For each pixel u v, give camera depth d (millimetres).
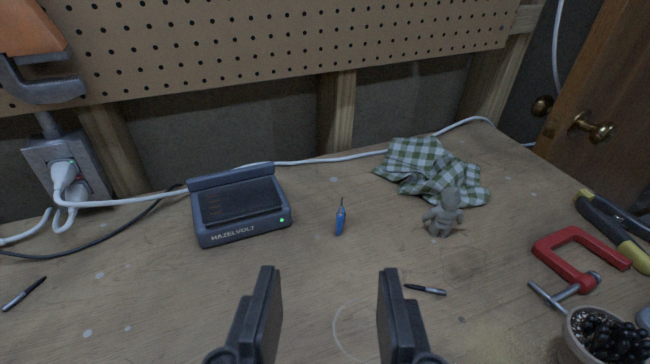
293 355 380
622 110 792
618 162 1000
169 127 649
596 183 1017
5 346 383
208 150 709
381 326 134
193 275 459
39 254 483
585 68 629
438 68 804
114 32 410
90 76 429
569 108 673
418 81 805
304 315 417
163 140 660
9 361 371
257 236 515
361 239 513
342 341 393
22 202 631
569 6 839
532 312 424
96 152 522
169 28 429
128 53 429
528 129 1084
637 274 471
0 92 404
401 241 511
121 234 514
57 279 452
